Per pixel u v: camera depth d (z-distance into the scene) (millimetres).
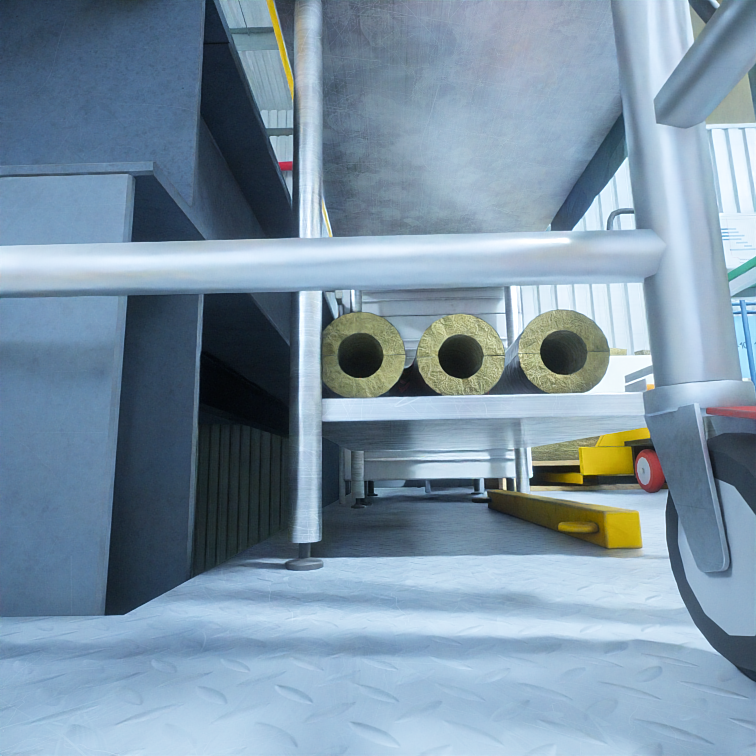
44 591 418
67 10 629
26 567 421
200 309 657
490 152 1101
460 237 331
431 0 743
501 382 840
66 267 328
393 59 848
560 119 1001
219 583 528
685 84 300
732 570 262
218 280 330
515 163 1142
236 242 334
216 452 6387
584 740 211
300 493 604
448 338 723
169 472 619
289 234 1328
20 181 483
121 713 243
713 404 292
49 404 445
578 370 702
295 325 643
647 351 3177
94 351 453
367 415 659
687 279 312
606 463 2371
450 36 805
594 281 338
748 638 253
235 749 209
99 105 604
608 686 263
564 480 2622
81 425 441
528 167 1158
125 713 243
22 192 481
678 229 319
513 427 803
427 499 1994
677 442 302
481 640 337
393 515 1301
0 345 455
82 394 446
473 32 798
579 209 1235
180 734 222
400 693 259
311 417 622
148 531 607
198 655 319
